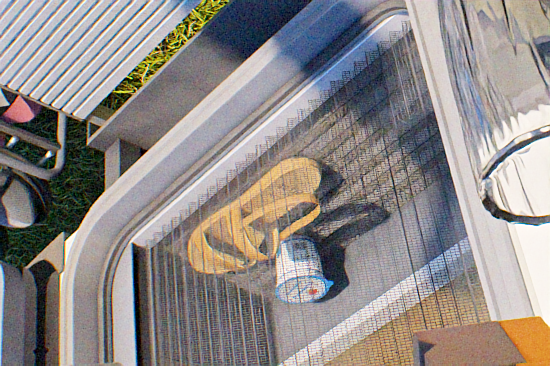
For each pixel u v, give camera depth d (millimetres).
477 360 101
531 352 102
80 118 1325
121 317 1163
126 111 1308
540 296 725
